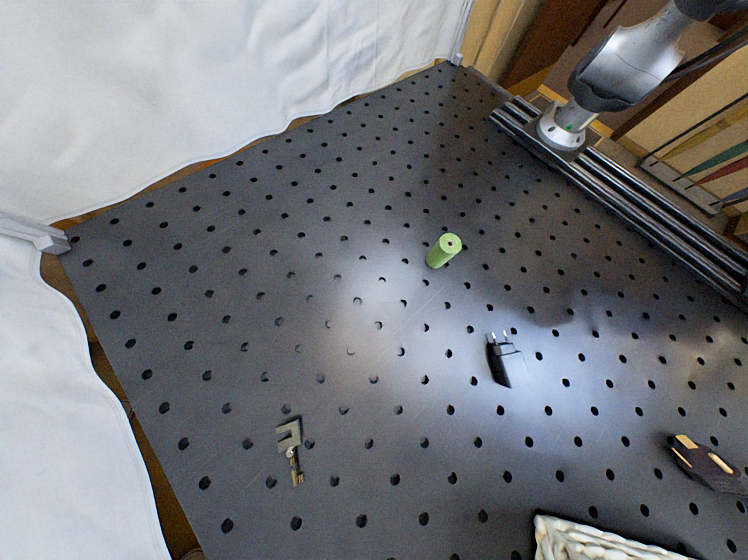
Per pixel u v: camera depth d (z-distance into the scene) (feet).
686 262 1.111
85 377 0.680
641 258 1.124
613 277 1.061
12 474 0.450
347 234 0.996
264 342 0.796
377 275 0.938
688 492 0.762
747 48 3.798
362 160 1.170
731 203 4.868
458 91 1.491
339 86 1.240
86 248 0.853
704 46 8.699
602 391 0.857
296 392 0.750
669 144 5.121
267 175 1.070
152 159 0.929
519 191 1.206
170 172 1.010
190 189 0.997
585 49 7.529
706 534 0.723
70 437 0.551
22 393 0.548
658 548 0.654
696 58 0.840
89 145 0.772
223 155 1.078
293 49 0.958
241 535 0.611
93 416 0.614
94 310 0.777
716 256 1.099
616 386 0.870
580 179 1.229
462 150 1.280
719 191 5.009
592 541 0.604
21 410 0.521
